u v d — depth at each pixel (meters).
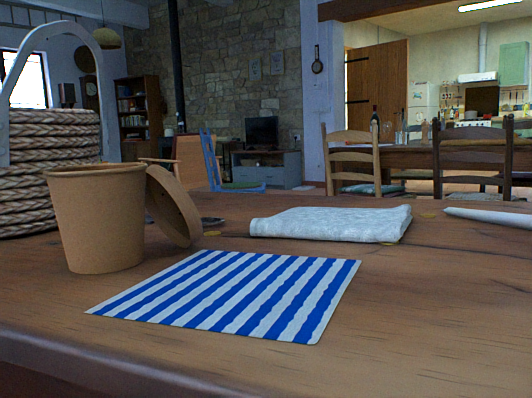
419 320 0.301
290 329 0.294
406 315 0.310
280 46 6.502
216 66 7.350
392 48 6.331
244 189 3.302
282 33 6.444
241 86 7.090
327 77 6.100
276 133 6.435
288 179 6.389
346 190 2.807
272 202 0.788
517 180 3.180
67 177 0.403
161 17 7.988
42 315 0.335
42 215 0.608
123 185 0.421
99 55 0.664
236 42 7.007
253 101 6.987
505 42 7.860
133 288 0.385
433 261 0.424
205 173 5.318
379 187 2.550
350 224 0.521
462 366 0.243
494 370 0.238
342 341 0.276
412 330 0.287
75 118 0.633
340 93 6.227
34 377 0.389
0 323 0.324
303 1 6.147
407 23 7.748
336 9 5.845
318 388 0.228
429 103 8.275
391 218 0.531
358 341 0.276
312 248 0.486
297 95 6.462
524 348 0.259
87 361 0.278
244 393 0.230
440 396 0.217
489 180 2.223
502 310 0.311
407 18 7.370
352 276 0.391
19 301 0.366
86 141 0.660
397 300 0.337
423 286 0.363
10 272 0.445
